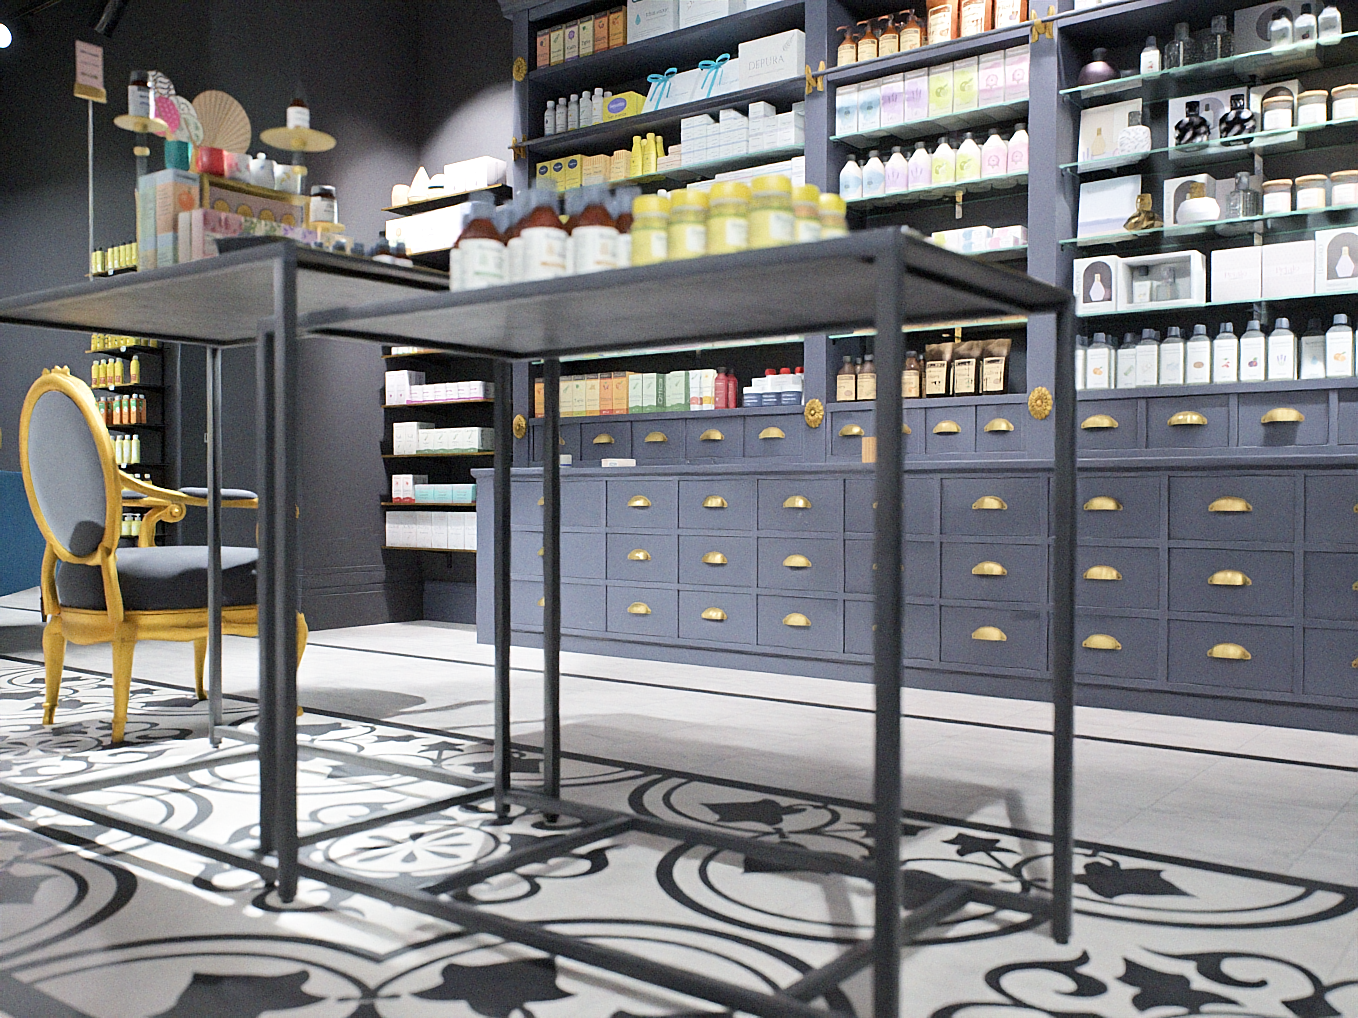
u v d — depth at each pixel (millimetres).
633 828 2299
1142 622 3735
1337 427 3600
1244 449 3749
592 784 2814
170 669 4651
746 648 4605
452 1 6336
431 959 1753
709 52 5210
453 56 6336
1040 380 4127
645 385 5189
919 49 4329
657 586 4857
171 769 2732
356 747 3222
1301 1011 1581
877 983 1376
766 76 4805
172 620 3375
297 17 5928
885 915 1369
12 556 5455
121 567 3332
